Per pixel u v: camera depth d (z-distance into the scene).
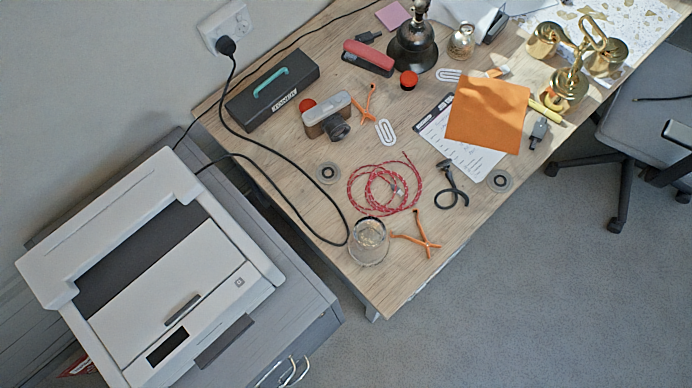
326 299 0.993
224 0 0.992
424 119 1.107
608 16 1.199
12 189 0.942
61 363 1.638
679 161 1.245
